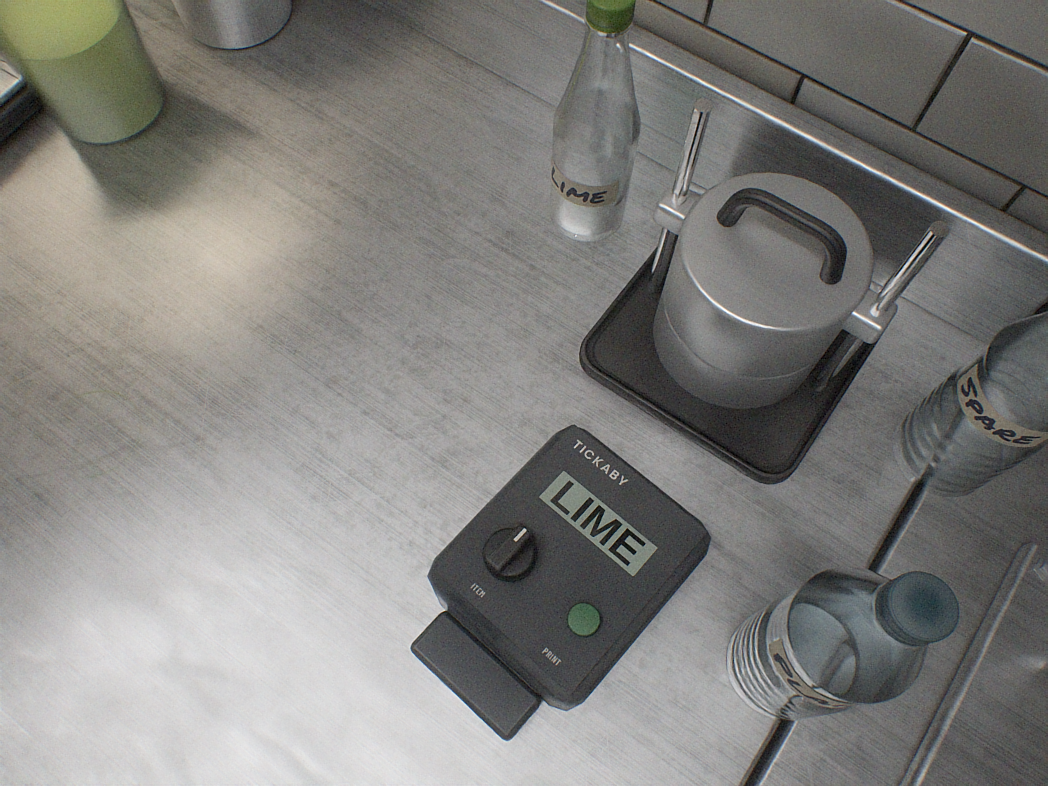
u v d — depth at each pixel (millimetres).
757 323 488
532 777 504
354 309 632
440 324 627
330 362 614
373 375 610
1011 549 562
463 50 726
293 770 505
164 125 701
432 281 642
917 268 448
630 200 673
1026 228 545
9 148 691
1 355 615
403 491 575
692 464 584
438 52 735
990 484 580
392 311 632
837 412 601
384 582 550
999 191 545
